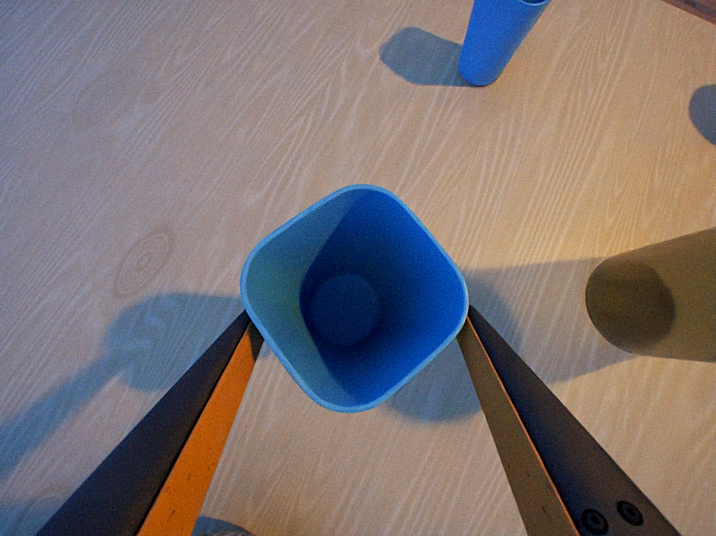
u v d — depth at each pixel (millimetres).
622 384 274
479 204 306
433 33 349
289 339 108
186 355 265
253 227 292
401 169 311
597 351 279
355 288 193
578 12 365
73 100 313
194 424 66
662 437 265
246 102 320
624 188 316
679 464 261
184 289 277
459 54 344
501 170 315
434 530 244
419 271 123
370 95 328
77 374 258
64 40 329
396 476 251
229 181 301
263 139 312
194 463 63
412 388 267
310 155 310
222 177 301
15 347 261
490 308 284
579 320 285
